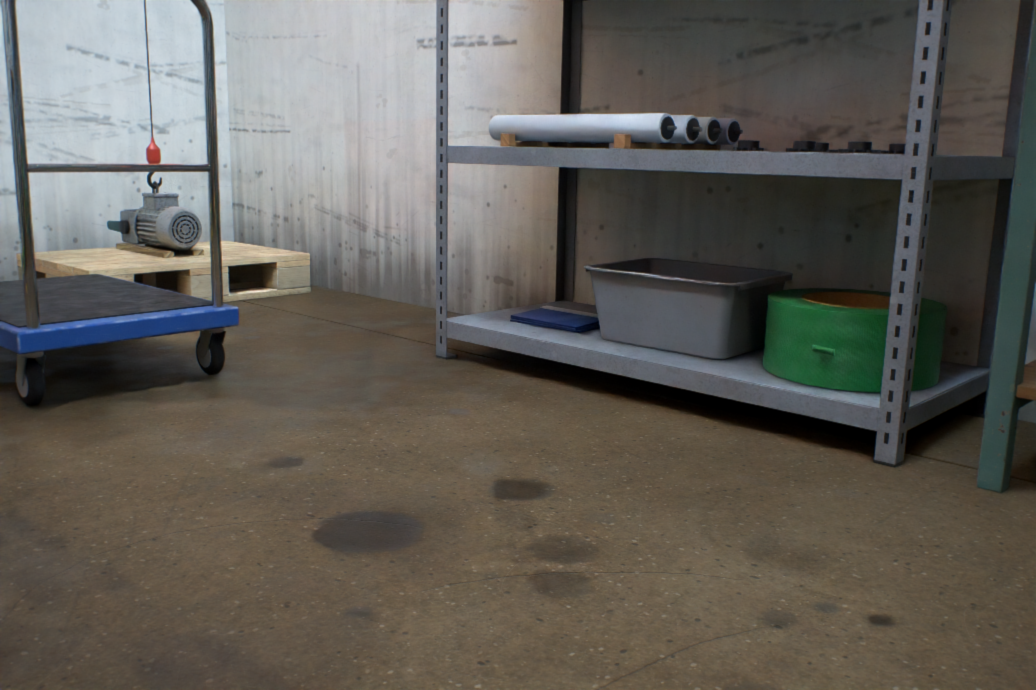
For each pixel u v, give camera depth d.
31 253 1.843
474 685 0.962
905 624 1.104
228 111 3.921
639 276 2.092
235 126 3.900
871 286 2.159
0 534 1.304
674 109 2.452
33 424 1.811
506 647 1.036
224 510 1.407
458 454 1.685
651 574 1.222
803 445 1.777
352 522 1.372
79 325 1.924
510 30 2.801
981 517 1.438
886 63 2.068
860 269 2.171
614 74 2.567
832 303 2.006
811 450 1.748
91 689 0.940
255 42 3.718
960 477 1.616
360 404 1.998
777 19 2.226
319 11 3.413
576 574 1.218
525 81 2.788
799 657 1.027
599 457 1.684
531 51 2.756
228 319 2.164
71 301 2.184
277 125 3.692
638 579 1.207
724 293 1.965
